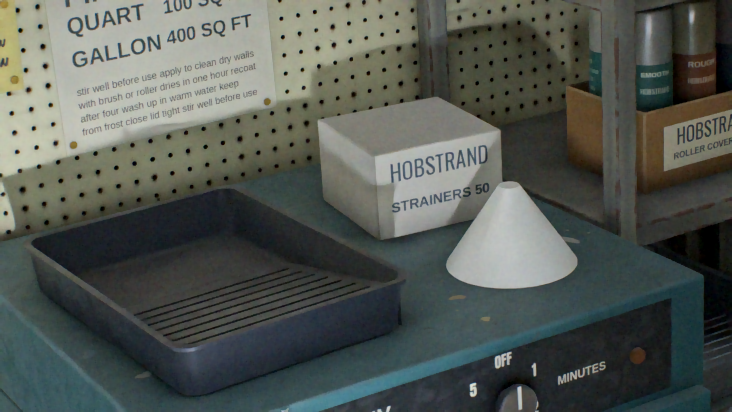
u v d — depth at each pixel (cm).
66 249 201.2
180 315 185.4
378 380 174.0
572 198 223.8
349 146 210.7
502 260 193.3
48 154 219.4
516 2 250.3
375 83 241.7
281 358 176.1
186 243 209.5
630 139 208.9
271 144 235.8
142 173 226.9
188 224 209.4
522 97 255.6
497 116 254.2
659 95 222.1
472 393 180.6
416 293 193.1
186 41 224.8
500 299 190.2
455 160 209.3
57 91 217.6
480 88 251.2
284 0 230.7
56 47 215.9
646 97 222.1
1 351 203.7
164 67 224.2
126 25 219.9
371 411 174.4
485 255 194.2
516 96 255.0
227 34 227.6
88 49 218.1
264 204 205.0
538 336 183.2
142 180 227.2
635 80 206.7
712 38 224.2
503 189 195.2
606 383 190.1
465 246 196.9
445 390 178.6
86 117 220.6
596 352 188.1
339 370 176.0
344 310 178.5
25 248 196.3
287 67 233.7
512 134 249.5
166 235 208.0
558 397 187.0
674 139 223.4
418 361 176.9
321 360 178.5
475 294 191.9
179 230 208.9
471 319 185.8
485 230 195.1
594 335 187.2
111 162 224.2
